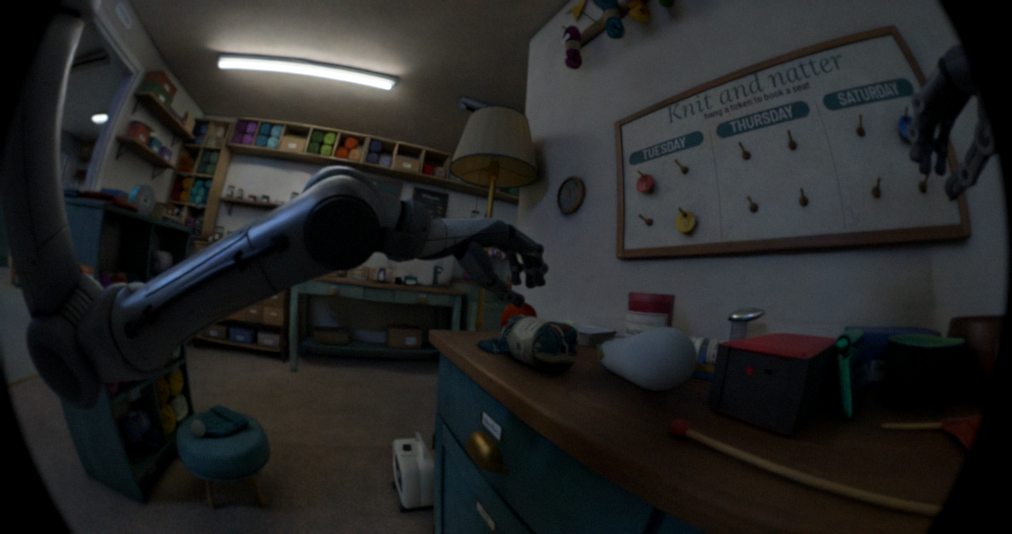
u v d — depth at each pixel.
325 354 2.400
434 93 1.987
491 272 0.312
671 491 0.115
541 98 1.205
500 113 1.000
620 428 0.198
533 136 1.234
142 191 0.444
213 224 1.854
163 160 1.125
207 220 1.726
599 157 0.856
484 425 0.371
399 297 2.245
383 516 0.690
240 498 0.482
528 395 0.275
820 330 0.278
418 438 0.887
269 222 0.142
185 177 1.620
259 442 0.592
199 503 0.340
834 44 0.179
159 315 0.099
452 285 3.029
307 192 0.160
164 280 0.106
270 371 1.655
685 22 0.532
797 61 0.276
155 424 0.402
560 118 1.062
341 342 2.271
